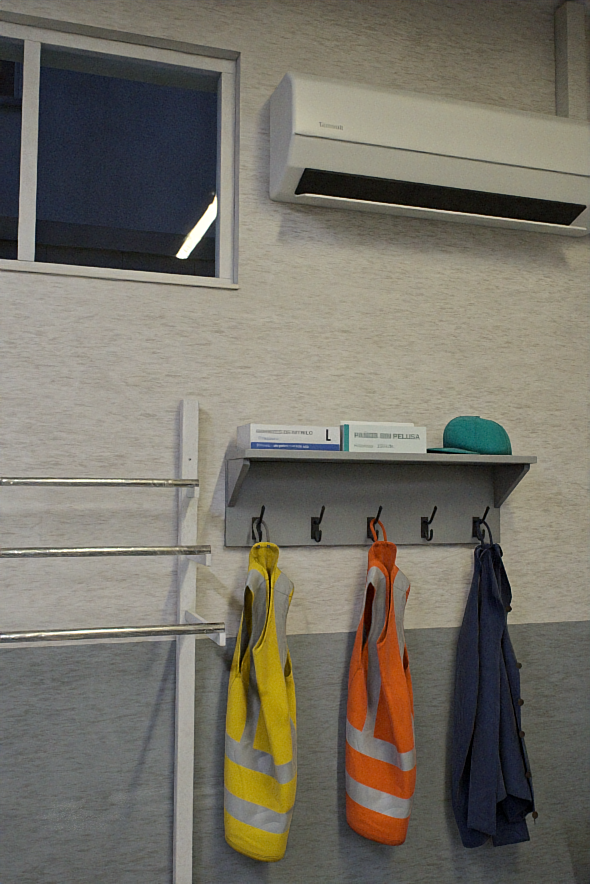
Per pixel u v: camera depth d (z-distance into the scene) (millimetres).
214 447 2156
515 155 2253
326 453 2036
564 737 2416
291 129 2068
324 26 2336
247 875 2107
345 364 2285
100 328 2087
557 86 2550
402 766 2077
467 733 2179
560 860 2385
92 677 2024
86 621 2029
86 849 1993
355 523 2242
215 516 2145
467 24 2481
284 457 2002
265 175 2251
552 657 2422
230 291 2198
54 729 1989
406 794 2072
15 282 2032
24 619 1985
